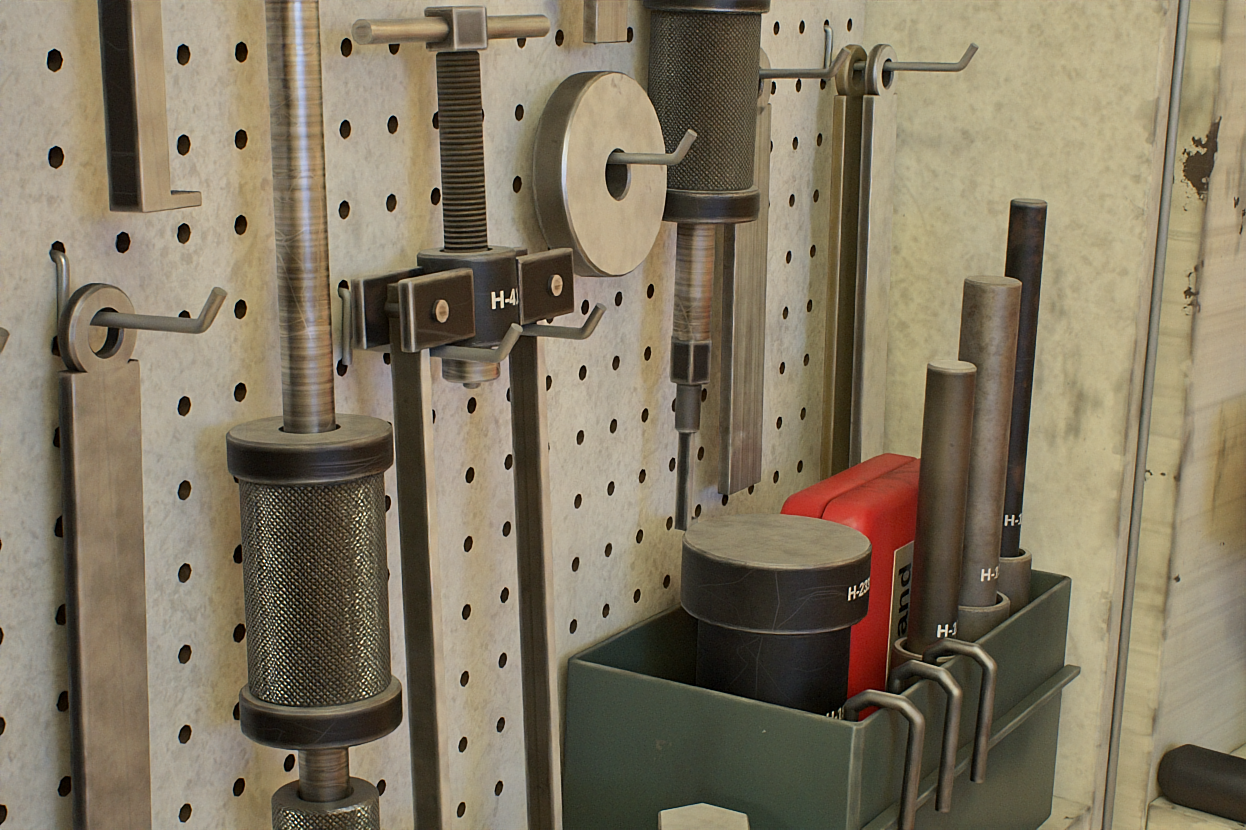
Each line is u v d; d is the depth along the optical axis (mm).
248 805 703
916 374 1045
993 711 923
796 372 1019
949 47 1009
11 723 605
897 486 943
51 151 593
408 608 703
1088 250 993
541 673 764
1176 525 1014
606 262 792
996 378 922
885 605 935
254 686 645
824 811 810
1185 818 1030
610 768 854
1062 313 1004
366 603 639
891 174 999
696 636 948
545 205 771
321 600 631
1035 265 949
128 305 597
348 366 716
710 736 829
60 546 612
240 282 663
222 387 662
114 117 568
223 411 664
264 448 622
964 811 909
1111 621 1019
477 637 809
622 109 797
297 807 651
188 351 647
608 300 857
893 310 1045
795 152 984
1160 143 978
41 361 595
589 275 797
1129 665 1037
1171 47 971
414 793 714
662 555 928
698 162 829
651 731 842
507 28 718
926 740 858
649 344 891
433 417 765
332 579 631
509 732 839
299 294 628
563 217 770
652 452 907
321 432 637
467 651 805
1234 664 1098
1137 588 1029
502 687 830
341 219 702
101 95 600
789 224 989
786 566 831
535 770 772
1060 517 1021
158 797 664
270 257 673
